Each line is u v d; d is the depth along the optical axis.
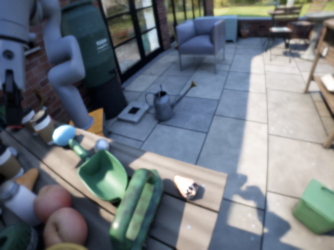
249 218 0.952
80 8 1.447
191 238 0.250
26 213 0.276
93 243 0.266
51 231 0.223
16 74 0.288
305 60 2.484
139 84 2.813
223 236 0.912
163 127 1.820
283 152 1.255
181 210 0.291
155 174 0.318
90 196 0.346
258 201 1.017
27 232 0.246
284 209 0.927
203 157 1.410
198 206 0.298
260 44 3.462
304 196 0.763
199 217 0.274
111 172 0.373
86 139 0.508
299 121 1.468
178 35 2.564
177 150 1.530
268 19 3.582
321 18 2.026
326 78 1.425
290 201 0.952
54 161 0.456
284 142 1.328
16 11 0.277
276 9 2.235
